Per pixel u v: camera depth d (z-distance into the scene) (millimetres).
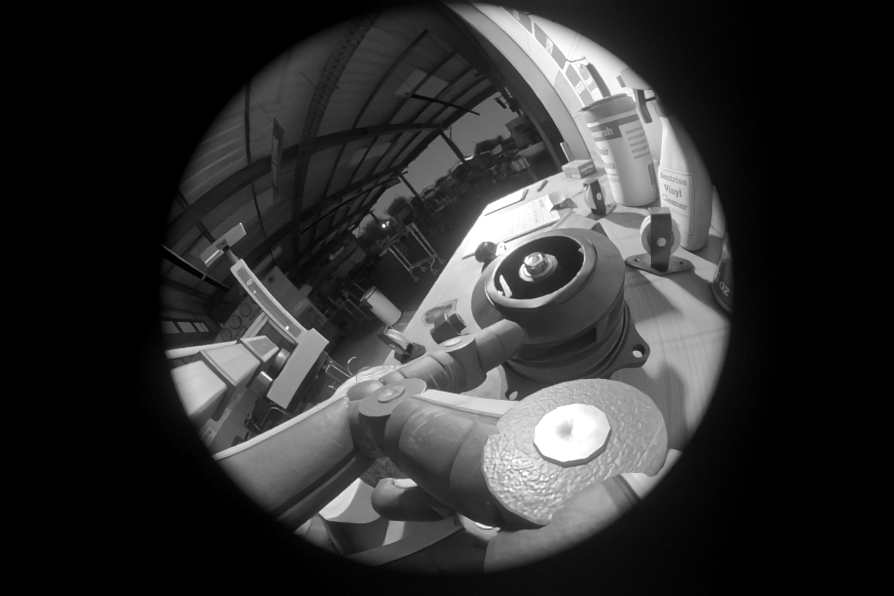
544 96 470
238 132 763
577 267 106
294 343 651
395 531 67
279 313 585
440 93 3563
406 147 6715
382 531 67
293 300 3071
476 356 56
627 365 66
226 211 1630
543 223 348
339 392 82
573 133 550
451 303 357
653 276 113
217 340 1566
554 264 95
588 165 367
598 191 216
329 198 5615
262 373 480
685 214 67
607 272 65
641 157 121
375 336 2654
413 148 7710
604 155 178
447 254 3418
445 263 3096
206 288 2026
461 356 54
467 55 964
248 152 1172
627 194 184
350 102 2129
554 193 436
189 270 646
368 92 2152
